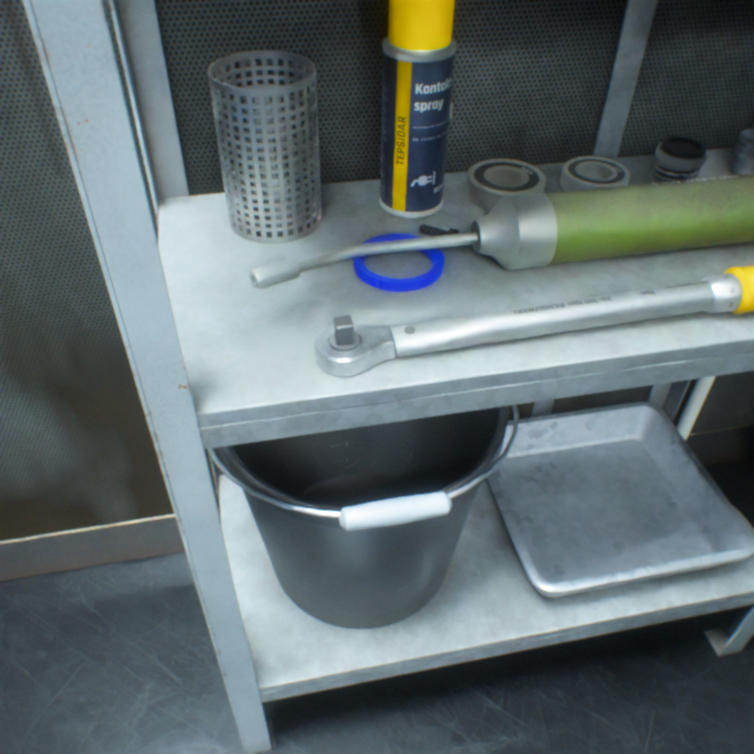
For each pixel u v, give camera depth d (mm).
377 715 856
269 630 766
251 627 768
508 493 903
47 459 854
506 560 833
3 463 844
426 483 871
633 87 680
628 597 798
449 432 798
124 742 831
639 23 639
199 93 606
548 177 691
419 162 593
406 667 756
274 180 559
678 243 568
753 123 738
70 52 294
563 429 947
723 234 570
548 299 542
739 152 683
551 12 620
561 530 862
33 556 963
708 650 920
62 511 921
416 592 733
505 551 842
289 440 829
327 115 641
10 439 821
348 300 539
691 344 504
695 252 593
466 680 888
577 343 504
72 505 917
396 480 903
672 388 988
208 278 559
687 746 833
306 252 588
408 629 768
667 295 506
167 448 460
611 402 999
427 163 596
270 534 676
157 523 970
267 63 600
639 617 791
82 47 294
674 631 939
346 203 650
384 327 488
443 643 756
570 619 778
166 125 611
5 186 625
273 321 520
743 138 675
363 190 668
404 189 611
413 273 567
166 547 1009
